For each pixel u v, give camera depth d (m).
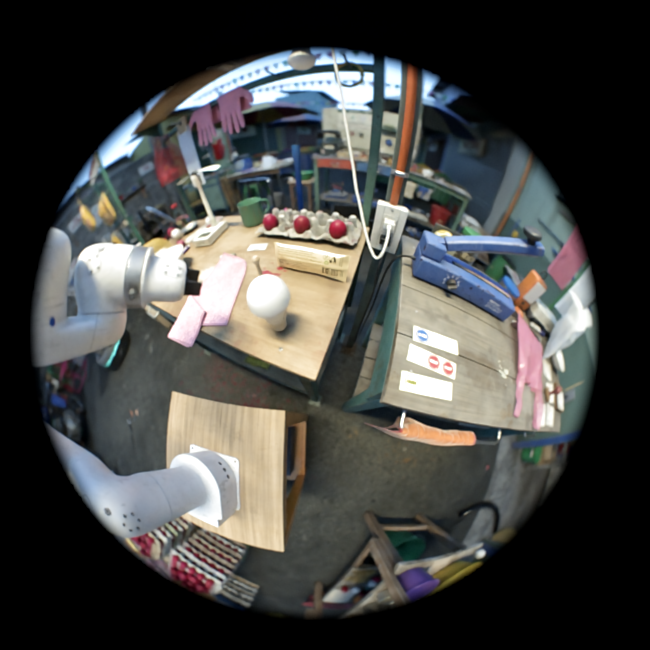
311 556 0.409
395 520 0.515
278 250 0.316
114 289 0.087
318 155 1.235
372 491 0.644
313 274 0.346
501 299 0.238
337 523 0.551
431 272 0.300
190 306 0.299
